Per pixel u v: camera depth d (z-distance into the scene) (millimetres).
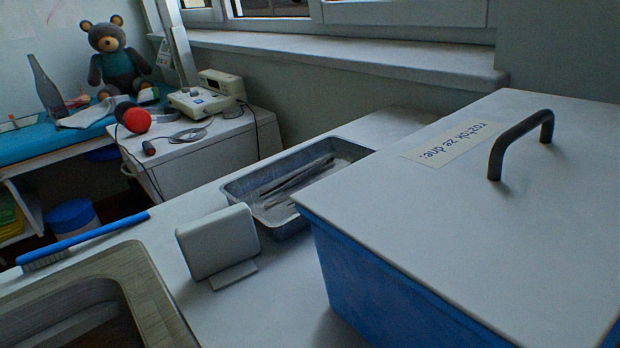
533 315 171
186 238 369
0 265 1961
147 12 2108
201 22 1938
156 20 2149
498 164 266
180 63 1558
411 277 205
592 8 478
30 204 1911
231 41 1363
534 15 536
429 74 677
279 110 1284
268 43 1198
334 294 319
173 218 518
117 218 2075
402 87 795
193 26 2050
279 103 1264
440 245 221
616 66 482
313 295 361
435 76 668
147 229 503
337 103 1002
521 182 267
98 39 1851
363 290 270
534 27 543
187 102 1246
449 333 205
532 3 532
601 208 230
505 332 166
